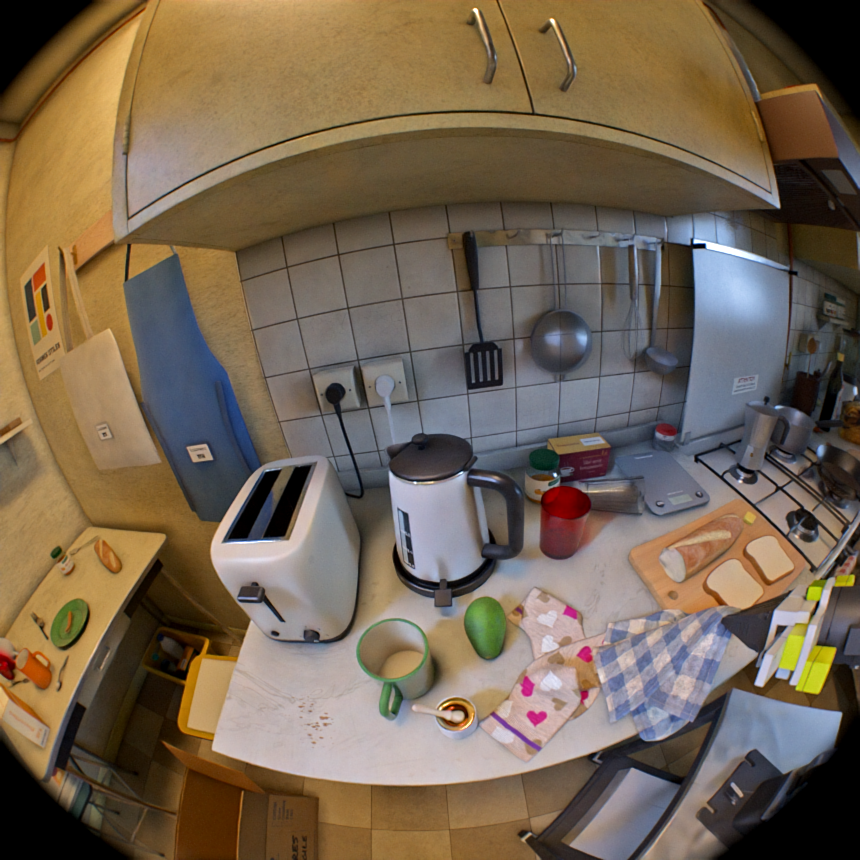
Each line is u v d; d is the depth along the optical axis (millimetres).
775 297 489
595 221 504
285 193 296
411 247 528
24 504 480
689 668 149
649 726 168
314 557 335
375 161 264
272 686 295
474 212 502
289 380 624
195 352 520
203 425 584
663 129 182
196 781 296
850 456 284
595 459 607
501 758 196
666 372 573
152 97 133
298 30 131
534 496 581
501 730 228
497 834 316
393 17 134
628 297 571
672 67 128
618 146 208
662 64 130
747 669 485
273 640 368
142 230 223
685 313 583
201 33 98
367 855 255
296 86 170
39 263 389
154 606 1053
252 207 307
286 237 503
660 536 418
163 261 438
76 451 676
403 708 273
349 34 143
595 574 409
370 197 392
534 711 242
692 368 571
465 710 238
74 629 353
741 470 520
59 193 315
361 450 700
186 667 761
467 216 505
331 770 191
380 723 254
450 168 311
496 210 500
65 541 652
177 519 794
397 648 342
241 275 525
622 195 390
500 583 437
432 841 317
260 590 289
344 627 373
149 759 372
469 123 201
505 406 670
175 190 204
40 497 573
